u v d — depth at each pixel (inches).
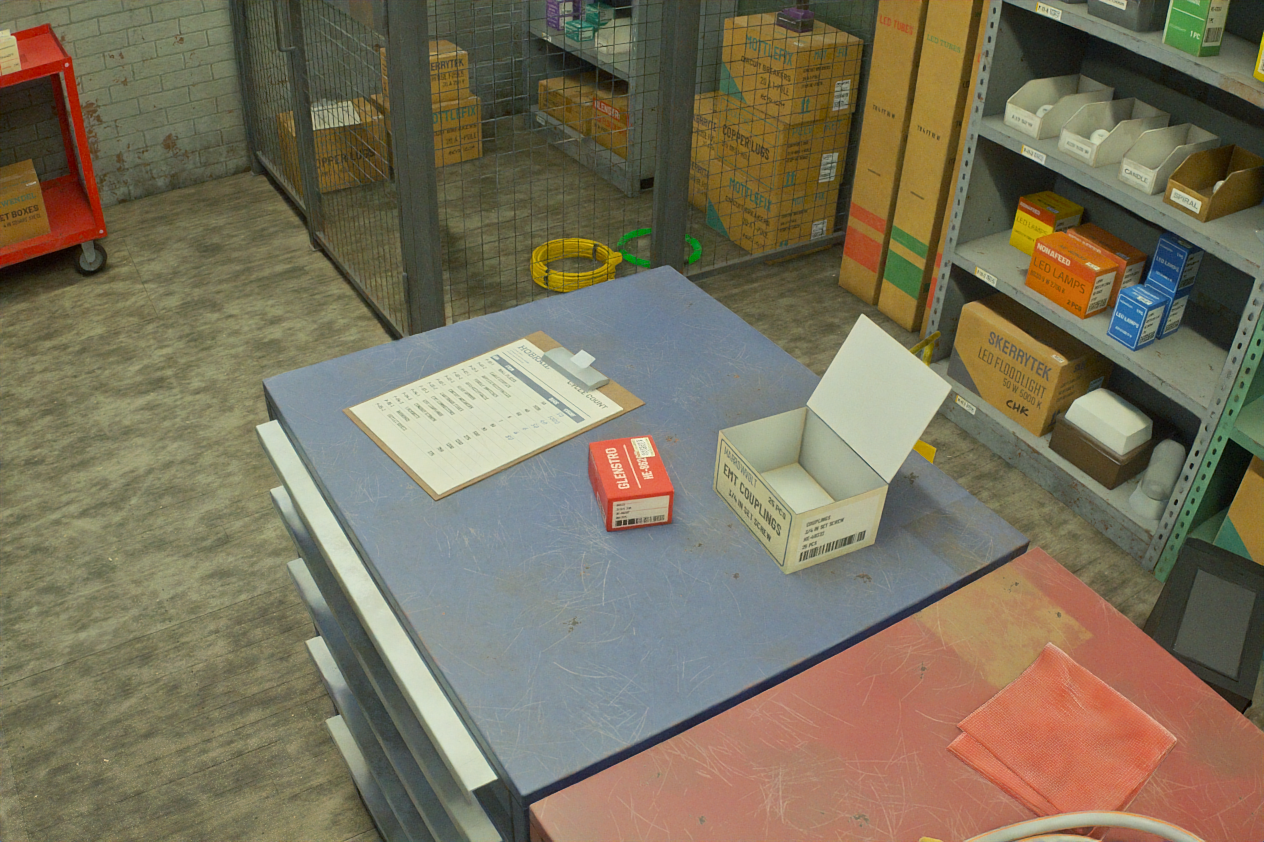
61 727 82.97
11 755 80.16
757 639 42.55
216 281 143.30
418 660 43.14
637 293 64.36
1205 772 36.79
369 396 55.33
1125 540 102.69
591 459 49.24
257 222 158.01
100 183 160.57
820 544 45.32
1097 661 41.52
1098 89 103.33
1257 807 35.28
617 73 157.90
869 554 46.60
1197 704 39.51
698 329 61.22
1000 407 115.21
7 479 108.48
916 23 117.35
